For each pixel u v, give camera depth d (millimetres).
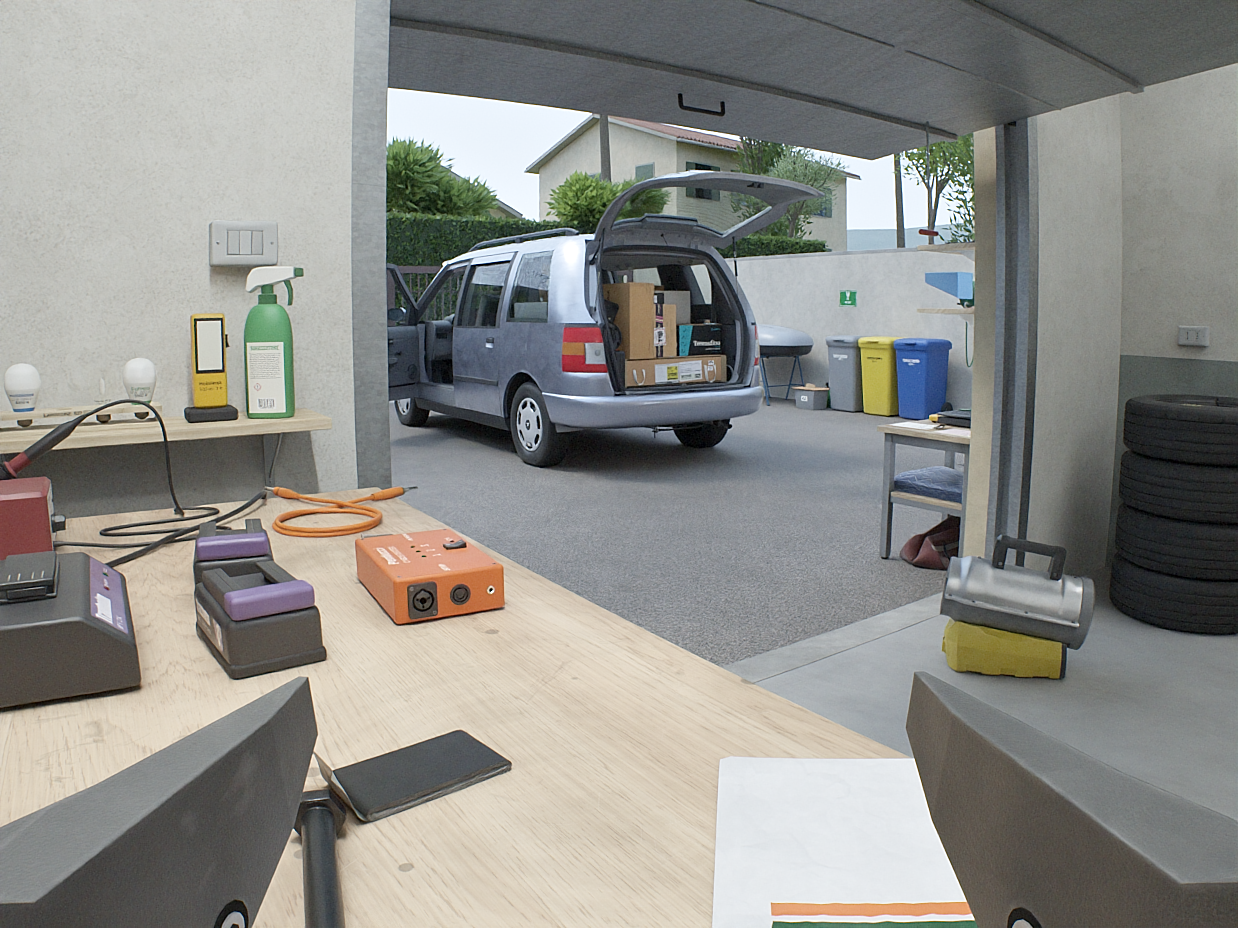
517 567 877
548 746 502
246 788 95
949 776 104
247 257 1509
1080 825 77
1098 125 3376
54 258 1348
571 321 5946
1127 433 3079
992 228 3286
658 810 432
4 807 390
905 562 3919
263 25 1514
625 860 387
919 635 2997
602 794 448
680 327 6634
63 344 1370
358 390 1700
